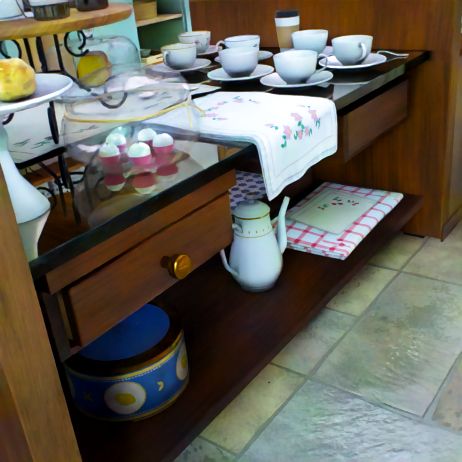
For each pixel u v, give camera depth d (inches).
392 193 62.16
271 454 40.10
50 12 35.44
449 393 43.73
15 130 43.93
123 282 29.37
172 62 56.89
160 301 41.03
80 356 36.15
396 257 62.35
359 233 54.66
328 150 42.45
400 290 56.64
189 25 161.24
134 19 146.21
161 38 167.12
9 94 26.26
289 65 46.42
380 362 47.56
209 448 41.10
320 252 53.35
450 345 48.65
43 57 39.56
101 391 35.59
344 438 40.78
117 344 36.84
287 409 43.77
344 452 39.69
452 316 52.18
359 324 52.38
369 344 49.74
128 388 35.53
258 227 46.51
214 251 35.06
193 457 40.50
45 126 44.28
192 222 32.89
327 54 58.16
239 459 40.00
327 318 53.62
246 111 41.22
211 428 42.78
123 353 36.04
